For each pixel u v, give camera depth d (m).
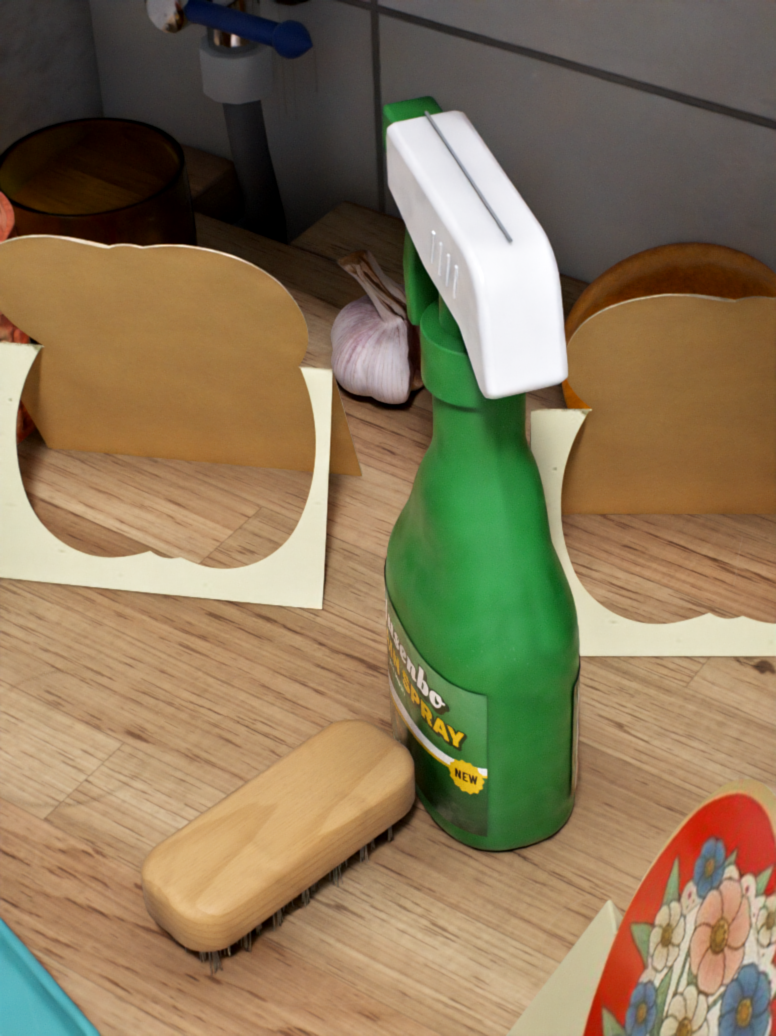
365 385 0.881
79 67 1.059
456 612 0.659
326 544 0.833
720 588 0.807
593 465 0.802
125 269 0.739
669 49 0.871
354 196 1.018
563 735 0.687
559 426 0.763
